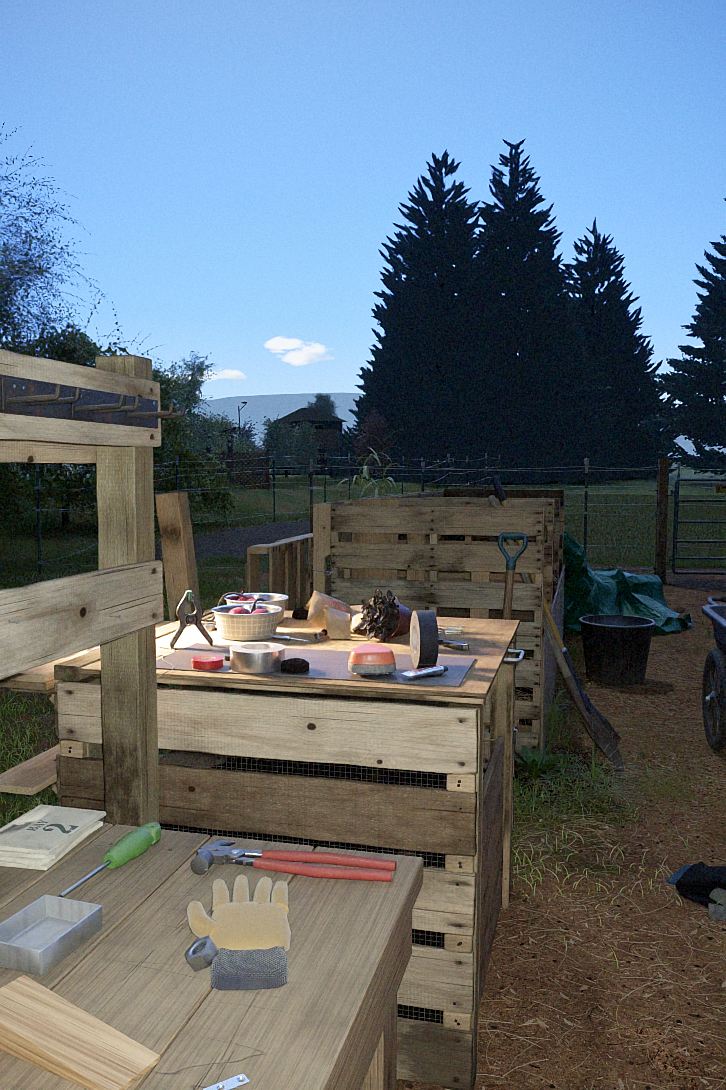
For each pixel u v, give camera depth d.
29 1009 0.831
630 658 5.922
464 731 1.940
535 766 4.058
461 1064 1.997
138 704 1.941
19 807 3.695
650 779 4.028
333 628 2.557
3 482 17.748
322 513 4.527
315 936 1.024
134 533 1.911
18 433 1.475
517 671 4.277
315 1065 0.797
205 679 2.096
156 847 1.266
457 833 1.960
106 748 1.965
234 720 2.066
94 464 20.062
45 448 1.739
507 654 2.836
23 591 1.498
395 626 2.529
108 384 1.749
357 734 1.998
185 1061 0.801
